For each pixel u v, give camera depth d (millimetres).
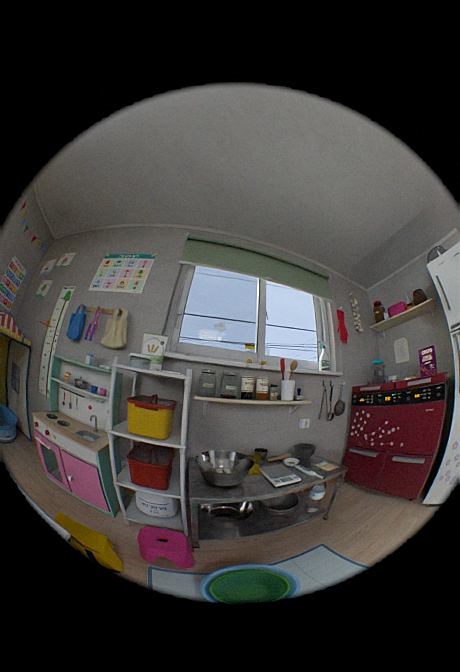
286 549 298
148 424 581
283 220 1134
